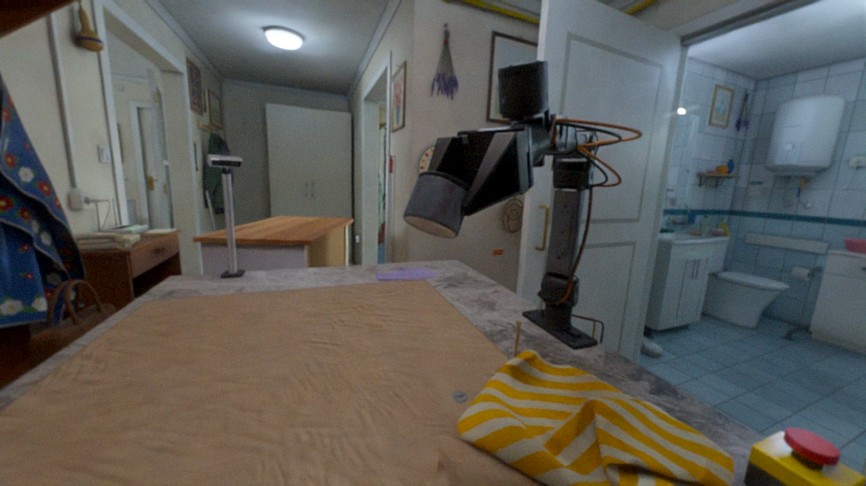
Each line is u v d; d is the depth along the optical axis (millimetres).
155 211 4388
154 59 2424
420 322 764
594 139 649
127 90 4050
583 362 621
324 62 3234
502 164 331
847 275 2467
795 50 2516
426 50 1820
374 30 2497
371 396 495
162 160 2807
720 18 1490
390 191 2248
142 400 464
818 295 2611
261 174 4263
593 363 619
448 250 2102
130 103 4074
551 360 623
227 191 1006
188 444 392
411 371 565
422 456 390
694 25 1591
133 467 359
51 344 946
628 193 1681
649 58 1576
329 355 604
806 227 2893
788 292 3012
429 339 683
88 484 337
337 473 362
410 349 639
